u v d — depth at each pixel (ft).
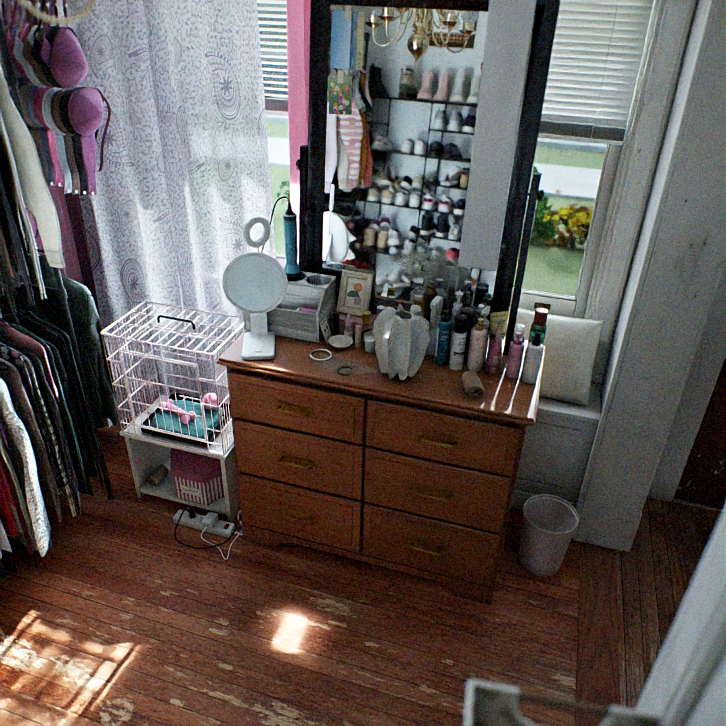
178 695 6.114
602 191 7.198
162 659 6.433
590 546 7.851
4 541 6.702
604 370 7.975
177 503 8.336
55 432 7.144
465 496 6.346
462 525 6.598
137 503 8.316
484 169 6.002
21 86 6.435
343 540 7.203
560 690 6.250
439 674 6.371
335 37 6.005
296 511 7.192
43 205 6.106
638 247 6.953
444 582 7.134
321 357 6.507
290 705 6.061
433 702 6.120
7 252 5.985
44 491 7.176
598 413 7.477
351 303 6.969
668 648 3.077
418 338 5.988
